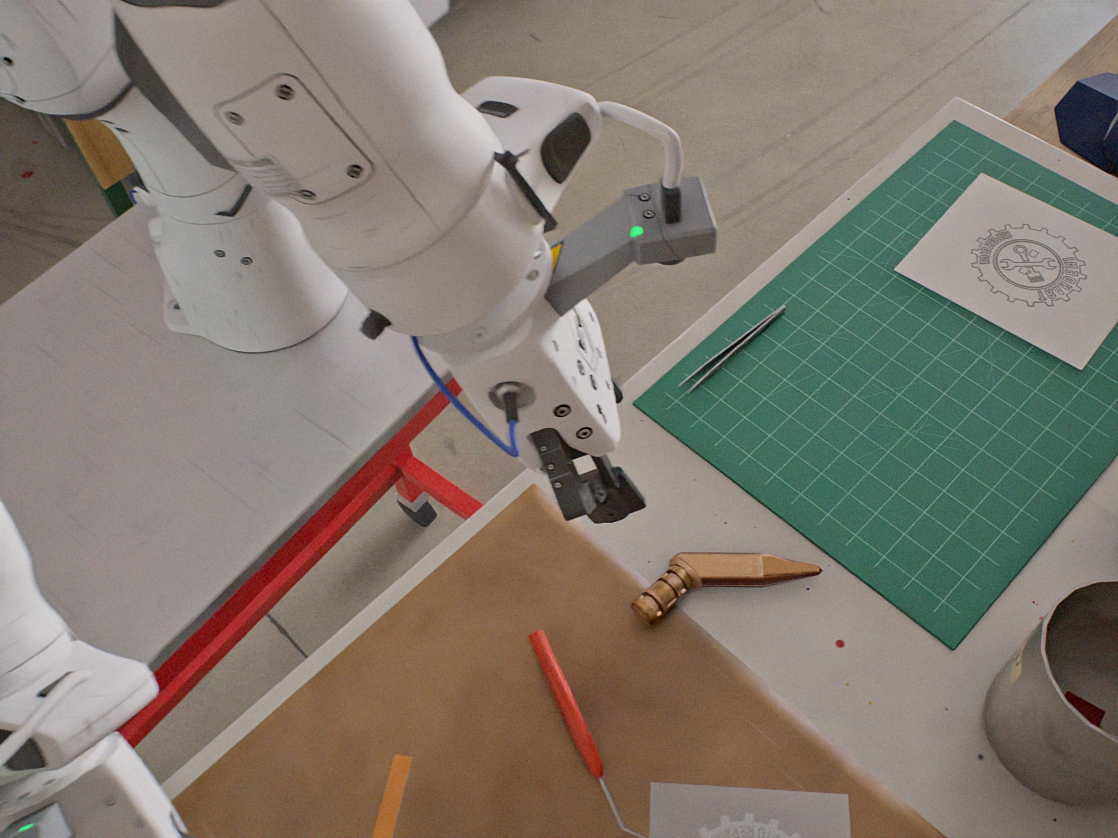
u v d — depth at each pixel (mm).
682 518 789
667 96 2402
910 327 873
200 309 895
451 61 2512
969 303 882
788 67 2436
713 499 796
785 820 665
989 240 920
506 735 705
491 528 792
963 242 920
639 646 735
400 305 429
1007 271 899
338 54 343
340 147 361
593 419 497
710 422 831
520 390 470
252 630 1728
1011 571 748
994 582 744
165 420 879
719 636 736
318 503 835
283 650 1705
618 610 750
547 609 754
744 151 2290
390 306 431
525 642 741
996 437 810
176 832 598
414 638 747
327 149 360
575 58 2494
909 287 897
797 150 2283
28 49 598
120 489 843
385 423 866
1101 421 813
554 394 477
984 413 823
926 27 2490
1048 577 748
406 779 692
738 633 737
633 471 814
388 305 431
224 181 776
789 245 934
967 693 705
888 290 896
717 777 683
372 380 891
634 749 695
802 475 800
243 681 1680
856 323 878
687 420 833
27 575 555
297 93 343
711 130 2332
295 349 914
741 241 2145
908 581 748
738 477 802
